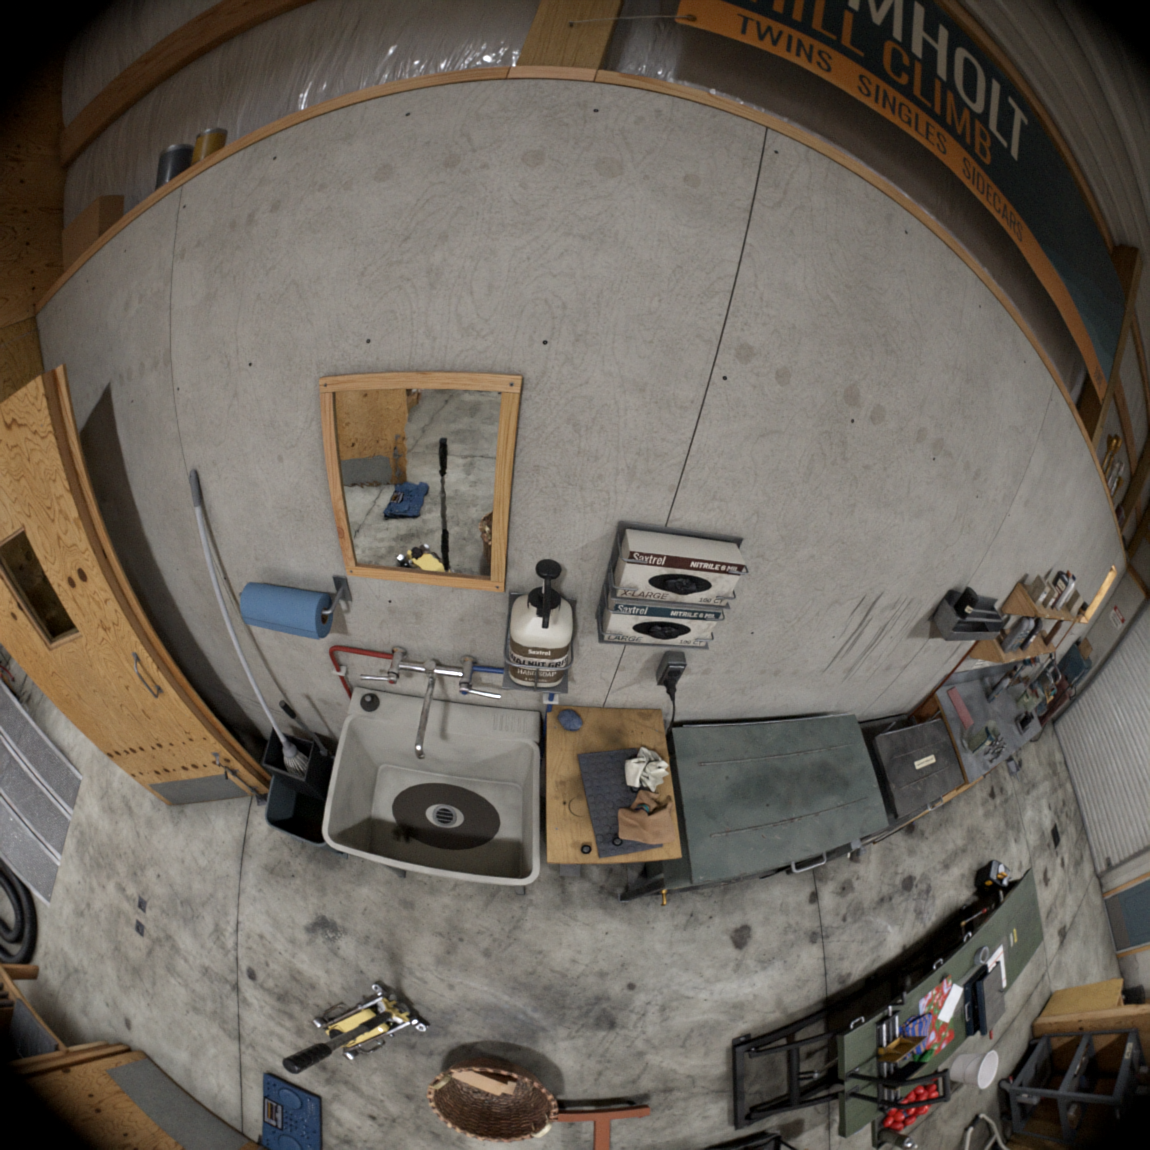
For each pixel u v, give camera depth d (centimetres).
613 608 88.8
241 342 47.8
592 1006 100.1
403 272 48.3
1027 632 108.1
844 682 132.9
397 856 104.8
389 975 91.5
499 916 133.1
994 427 63.7
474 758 125.3
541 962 117.4
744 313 56.4
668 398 67.5
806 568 94.5
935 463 73.6
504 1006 94.0
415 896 130.4
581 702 126.2
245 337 47.4
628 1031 88.2
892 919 122.2
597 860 90.6
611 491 79.5
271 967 63.4
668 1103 45.1
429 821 118.5
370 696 116.8
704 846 95.7
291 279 42.9
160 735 81.0
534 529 84.4
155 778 84.6
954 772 113.3
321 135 21.1
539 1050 74.7
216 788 115.7
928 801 103.9
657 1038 84.1
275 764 120.0
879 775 121.3
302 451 67.4
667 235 47.6
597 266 51.5
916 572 97.8
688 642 97.4
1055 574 107.4
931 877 138.7
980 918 91.5
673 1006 100.5
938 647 127.8
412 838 111.8
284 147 19.3
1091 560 104.4
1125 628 123.7
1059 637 168.6
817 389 65.0
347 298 49.2
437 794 127.1
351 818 97.8
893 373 60.4
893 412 66.4
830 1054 51.8
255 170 20.1
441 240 45.6
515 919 133.4
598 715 125.6
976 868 130.4
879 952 105.1
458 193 39.7
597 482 78.1
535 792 106.9
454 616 99.6
